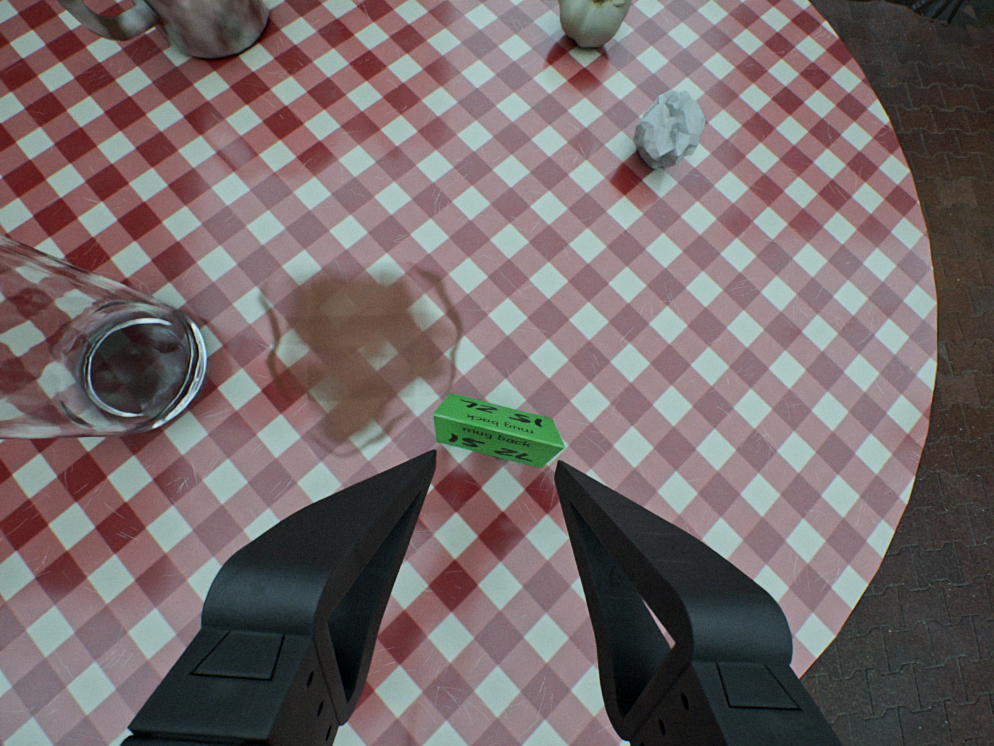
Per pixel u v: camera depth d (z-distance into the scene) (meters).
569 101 0.209
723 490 0.175
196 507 0.160
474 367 0.178
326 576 0.055
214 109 0.195
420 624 0.157
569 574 0.164
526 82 0.209
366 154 0.195
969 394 1.334
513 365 0.179
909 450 0.183
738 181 0.206
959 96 1.587
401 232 0.188
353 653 0.077
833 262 0.200
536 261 0.190
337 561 0.058
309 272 0.182
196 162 0.189
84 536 0.155
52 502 0.157
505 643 0.158
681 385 0.183
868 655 1.154
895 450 0.183
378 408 0.172
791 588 0.168
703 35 0.223
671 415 0.180
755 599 0.058
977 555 1.231
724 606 0.057
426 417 0.173
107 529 0.156
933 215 1.464
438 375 0.176
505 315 0.184
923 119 1.550
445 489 0.167
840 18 1.624
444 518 0.165
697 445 0.178
